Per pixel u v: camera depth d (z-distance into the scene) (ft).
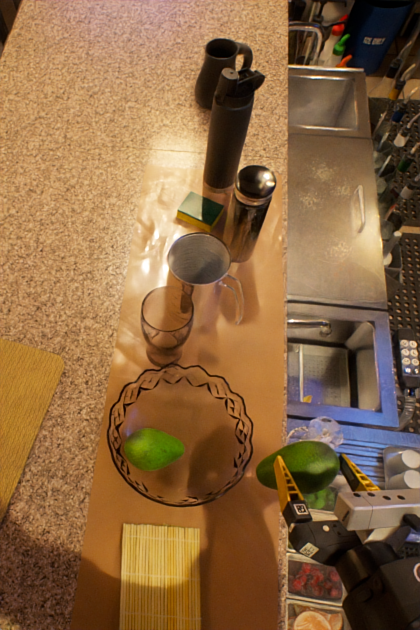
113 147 3.489
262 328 2.818
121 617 2.196
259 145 3.433
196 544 2.310
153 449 2.294
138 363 2.758
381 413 3.613
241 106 2.645
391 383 3.709
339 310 3.994
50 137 3.560
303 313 3.998
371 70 8.711
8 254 3.128
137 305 2.921
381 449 3.499
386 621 1.281
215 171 3.083
